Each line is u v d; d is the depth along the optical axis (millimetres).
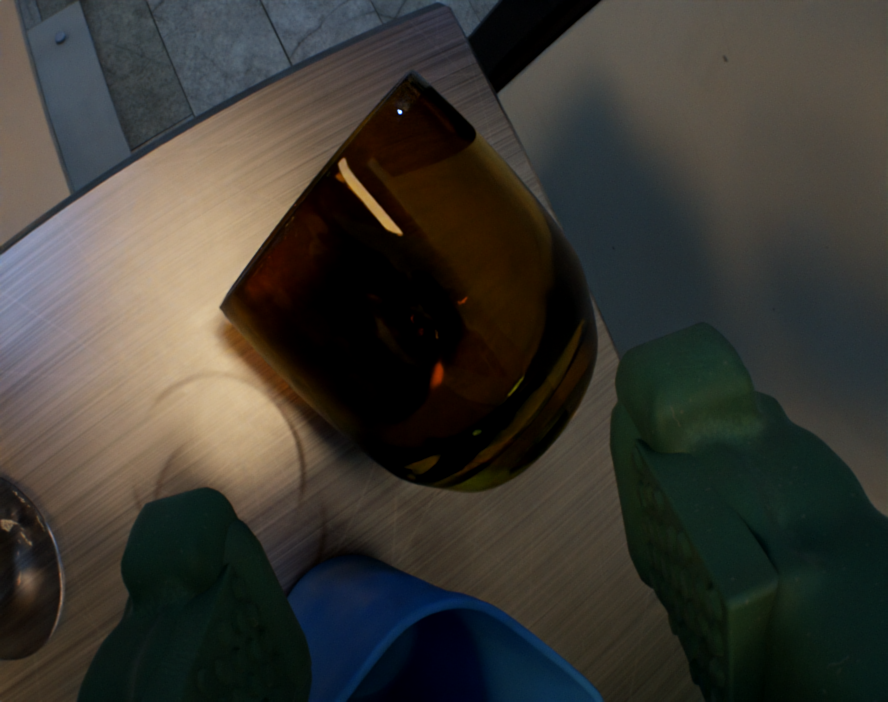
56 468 178
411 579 152
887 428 359
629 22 404
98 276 187
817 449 63
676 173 439
